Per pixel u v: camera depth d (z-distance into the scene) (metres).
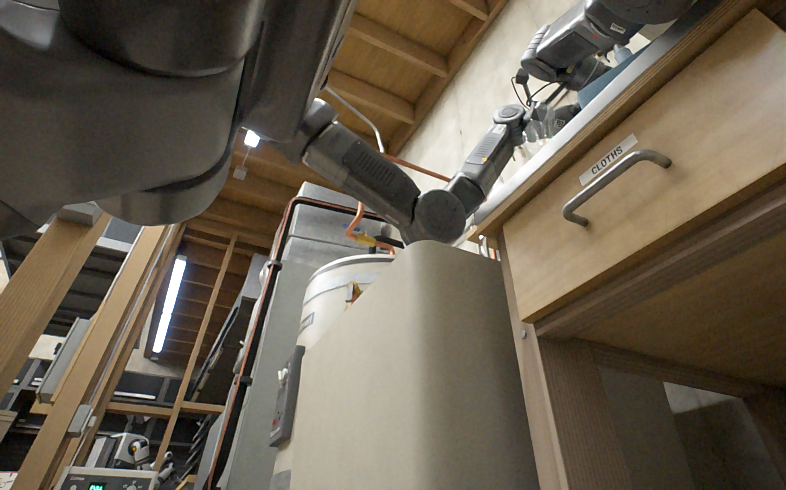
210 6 0.247
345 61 2.602
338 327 0.783
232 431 1.481
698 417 0.801
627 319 0.471
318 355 0.840
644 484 0.552
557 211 0.485
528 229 0.520
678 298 0.435
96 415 2.418
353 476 0.568
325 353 0.806
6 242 3.521
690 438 0.802
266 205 3.613
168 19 0.241
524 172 0.551
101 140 0.277
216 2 0.249
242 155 2.924
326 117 0.682
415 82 2.722
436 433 0.461
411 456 0.462
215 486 1.462
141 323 2.799
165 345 5.469
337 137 0.681
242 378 1.573
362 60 2.599
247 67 0.394
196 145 0.333
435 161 2.316
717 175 0.335
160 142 0.308
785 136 0.302
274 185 3.369
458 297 0.575
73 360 1.890
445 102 2.469
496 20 2.208
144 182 0.330
